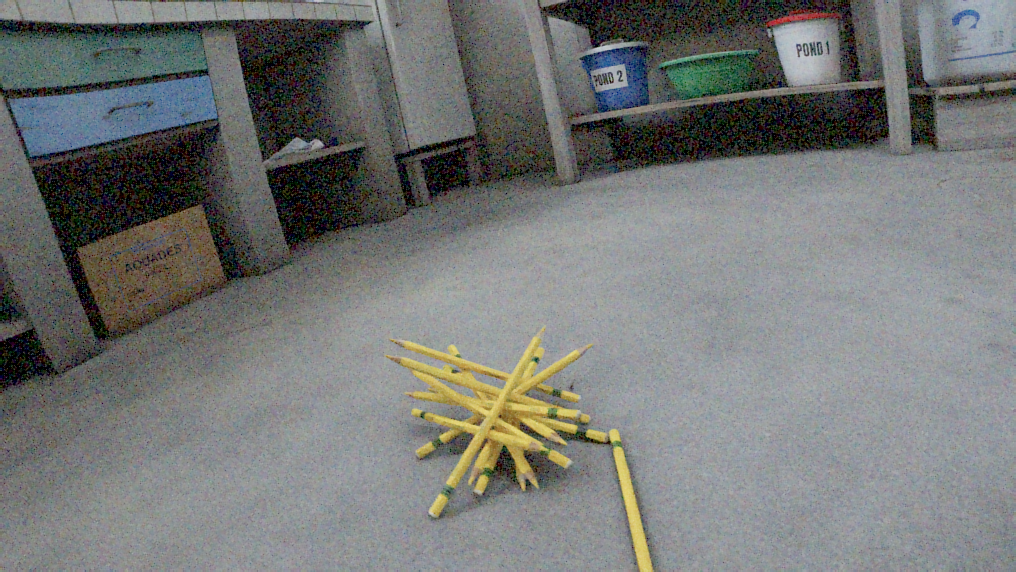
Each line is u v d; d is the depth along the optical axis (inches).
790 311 19.96
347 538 12.66
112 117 38.60
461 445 16.23
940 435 10.62
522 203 62.82
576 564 10.57
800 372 15.60
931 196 31.18
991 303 15.63
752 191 43.83
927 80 49.93
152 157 54.53
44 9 31.87
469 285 33.56
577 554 10.86
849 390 13.84
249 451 18.02
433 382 16.12
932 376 12.97
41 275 33.63
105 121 38.02
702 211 40.07
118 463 18.29
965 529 7.95
